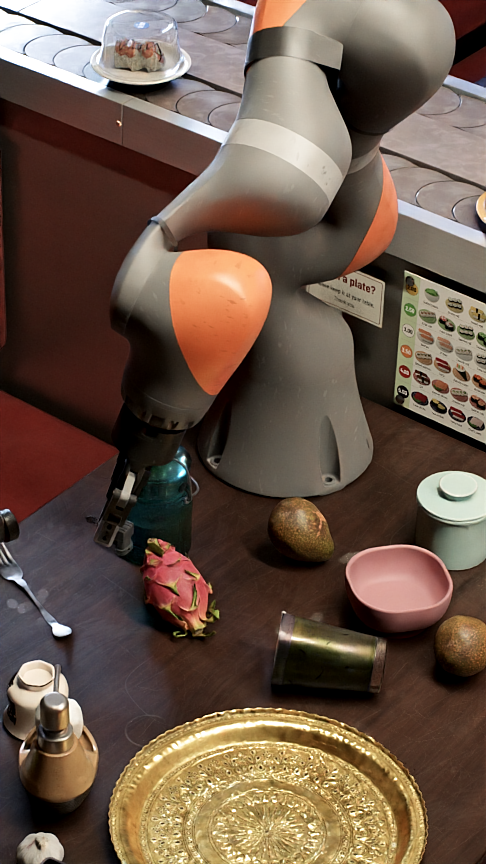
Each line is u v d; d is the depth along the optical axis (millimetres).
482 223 2905
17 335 3560
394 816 2431
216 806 2437
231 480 2920
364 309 3032
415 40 2363
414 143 3075
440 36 2380
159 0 3455
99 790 2453
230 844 2389
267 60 2356
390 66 2378
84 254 3366
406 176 3003
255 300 2265
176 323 2261
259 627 2694
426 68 2380
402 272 2975
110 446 3482
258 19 2388
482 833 2415
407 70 2380
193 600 2649
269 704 2580
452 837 2409
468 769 2499
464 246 2869
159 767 2472
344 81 2433
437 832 2415
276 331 2799
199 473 2948
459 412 3008
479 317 2906
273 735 2526
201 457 2967
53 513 2866
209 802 2442
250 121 2335
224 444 2949
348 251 2741
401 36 2359
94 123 3200
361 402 3096
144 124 3136
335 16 2362
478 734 2548
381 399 3111
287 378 2836
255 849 2384
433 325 2965
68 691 2587
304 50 2354
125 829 2381
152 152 3153
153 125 3126
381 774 2470
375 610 2635
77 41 3323
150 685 2601
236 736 2521
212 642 2668
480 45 4753
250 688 2602
